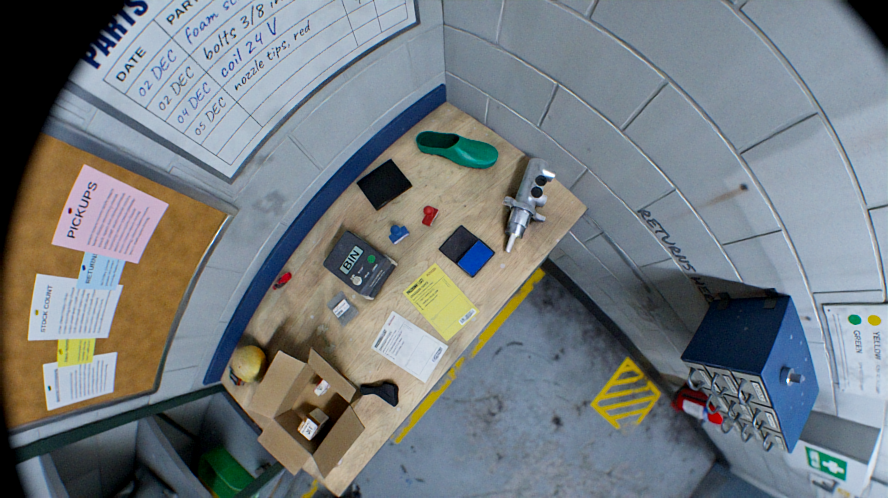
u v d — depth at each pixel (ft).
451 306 2.696
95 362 0.632
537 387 5.813
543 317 5.746
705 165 1.324
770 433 1.675
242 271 2.008
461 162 2.540
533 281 5.683
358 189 2.540
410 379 2.701
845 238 0.683
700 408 3.798
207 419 2.446
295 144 1.554
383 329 2.644
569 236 3.787
